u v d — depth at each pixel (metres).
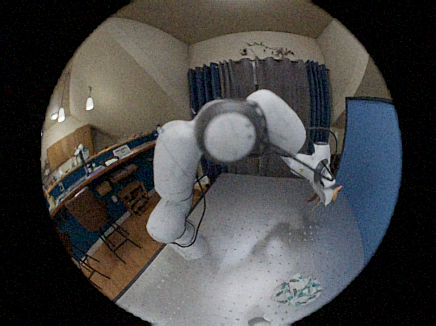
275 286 0.211
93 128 2.056
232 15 0.553
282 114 0.189
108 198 1.071
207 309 0.131
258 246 0.455
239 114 0.134
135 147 1.597
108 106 1.208
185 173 0.229
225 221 0.654
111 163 0.969
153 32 0.553
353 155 0.471
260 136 0.160
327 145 0.305
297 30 0.555
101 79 0.602
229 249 0.465
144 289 0.158
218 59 1.300
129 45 0.411
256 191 0.896
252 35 0.948
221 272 0.339
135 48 0.498
